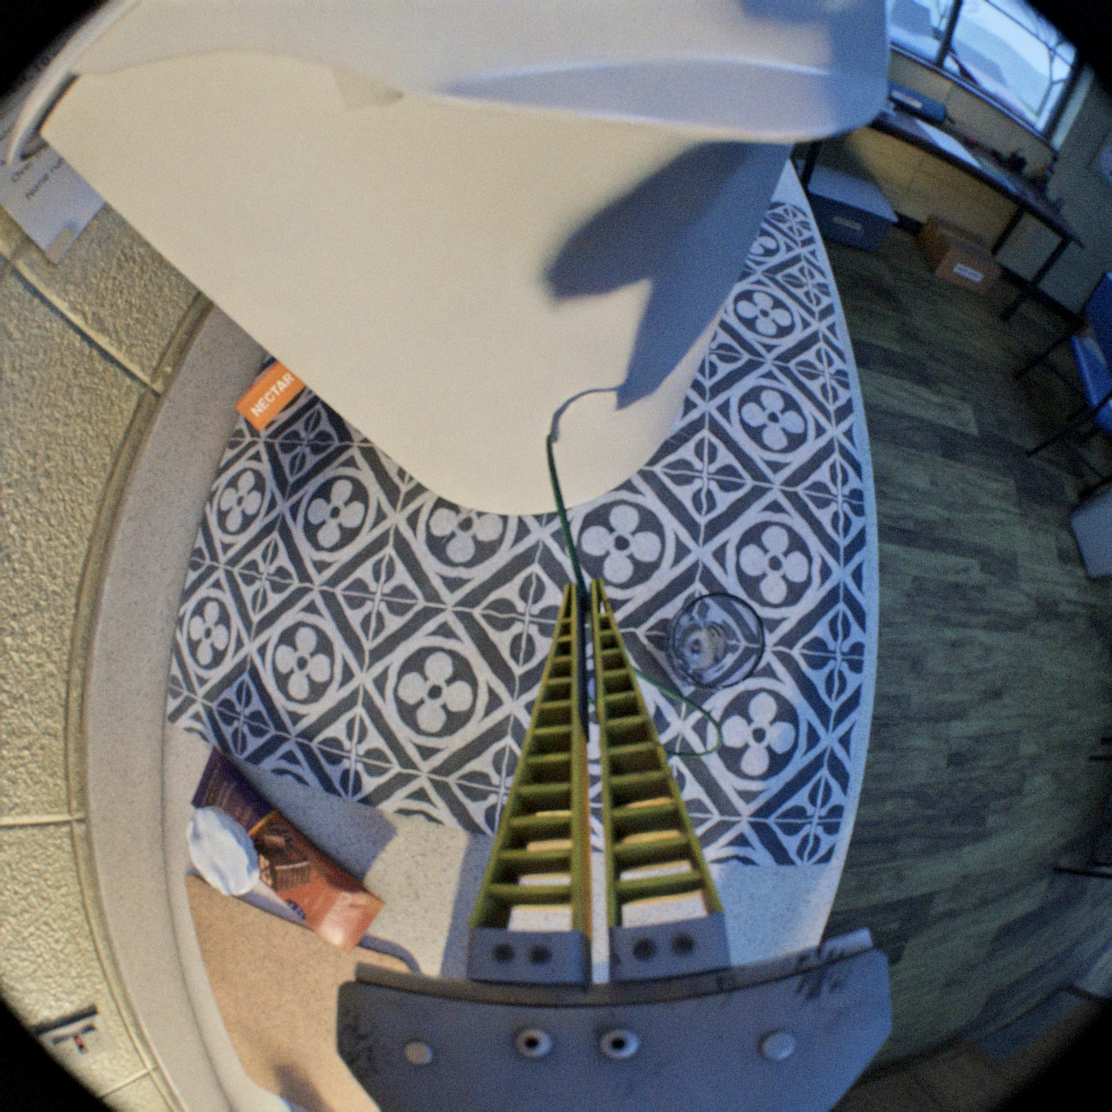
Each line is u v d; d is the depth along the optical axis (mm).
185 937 258
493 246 95
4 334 122
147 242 232
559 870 94
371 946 266
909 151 1170
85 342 207
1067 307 1377
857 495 335
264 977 247
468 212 83
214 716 323
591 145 71
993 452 1274
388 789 301
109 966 151
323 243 83
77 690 233
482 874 284
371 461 373
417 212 79
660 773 101
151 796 289
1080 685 979
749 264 410
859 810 1022
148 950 207
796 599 319
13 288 114
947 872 900
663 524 341
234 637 341
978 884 852
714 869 273
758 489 343
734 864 270
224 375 372
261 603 347
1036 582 1125
